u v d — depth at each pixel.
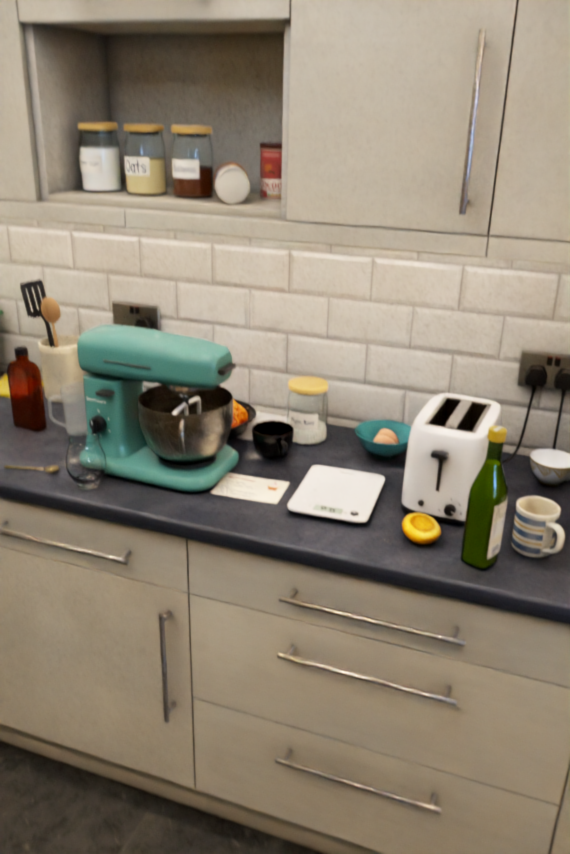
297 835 1.884
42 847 1.875
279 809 1.777
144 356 1.606
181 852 1.870
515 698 1.436
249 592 1.569
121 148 1.935
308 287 1.908
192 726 1.779
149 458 1.725
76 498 1.623
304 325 1.949
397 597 1.446
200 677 1.709
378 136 1.418
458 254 1.445
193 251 1.983
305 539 1.488
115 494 1.641
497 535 1.383
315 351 1.965
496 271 1.737
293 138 1.474
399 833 1.670
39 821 1.942
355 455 1.847
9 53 1.618
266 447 1.783
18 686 1.953
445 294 1.794
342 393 1.982
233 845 1.891
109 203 1.688
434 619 1.435
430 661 1.473
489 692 1.451
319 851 1.880
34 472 1.729
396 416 1.952
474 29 1.300
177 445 1.617
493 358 1.814
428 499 1.546
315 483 1.668
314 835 1.863
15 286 2.224
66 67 1.723
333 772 1.673
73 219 1.712
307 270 1.892
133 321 2.115
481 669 1.439
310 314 1.932
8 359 2.334
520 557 1.444
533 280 1.714
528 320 1.752
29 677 1.923
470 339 1.813
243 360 2.049
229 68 1.766
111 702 1.848
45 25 1.637
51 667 1.879
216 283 1.996
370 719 1.580
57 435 1.920
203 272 1.995
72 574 1.733
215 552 1.562
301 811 1.754
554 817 1.506
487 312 1.779
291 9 1.391
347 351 1.935
